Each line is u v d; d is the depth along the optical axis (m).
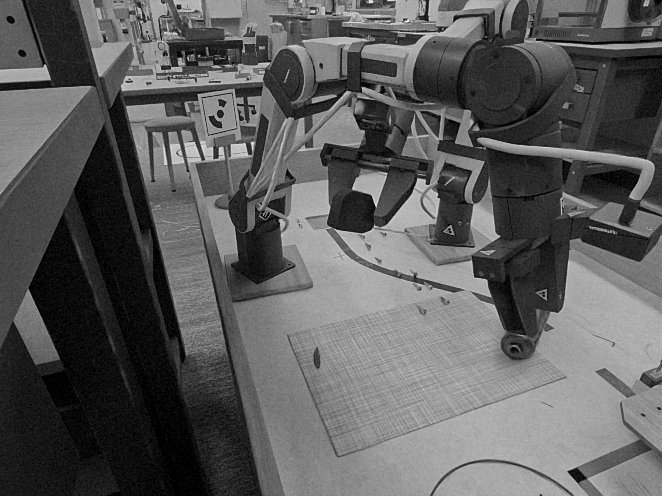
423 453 0.470
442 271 0.796
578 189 2.122
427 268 0.806
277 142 0.526
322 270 0.805
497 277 0.336
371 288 0.751
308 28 5.619
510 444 0.479
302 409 0.524
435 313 0.684
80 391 0.439
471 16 0.655
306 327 0.660
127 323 0.587
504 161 0.346
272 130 0.583
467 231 0.849
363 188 1.173
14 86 0.405
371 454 0.470
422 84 0.379
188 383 1.237
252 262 0.752
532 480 0.442
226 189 1.146
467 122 0.783
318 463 0.462
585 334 0.638
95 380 0.439
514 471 0.451
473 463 0.458
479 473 0.449
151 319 0.521
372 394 0.541
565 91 0.336
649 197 2.169
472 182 0.775
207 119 0.965
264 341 0.634
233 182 1.144
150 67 4.318
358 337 0.636
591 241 0.324
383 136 0.515
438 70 0.362
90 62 0.380
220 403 1.172
